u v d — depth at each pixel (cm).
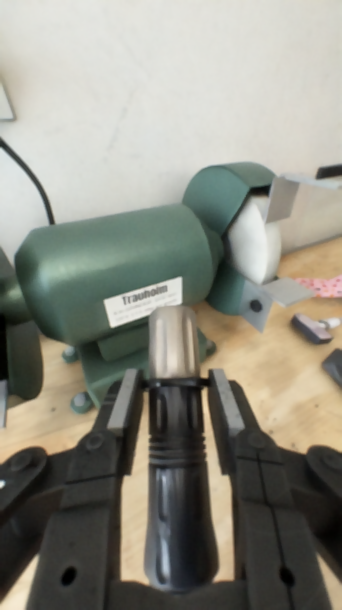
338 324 35.0
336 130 41.2
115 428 7.6
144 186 31.4
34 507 6.0
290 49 30.2
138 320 22.0
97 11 20.9
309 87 34.3
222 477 21.4
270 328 36.0
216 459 22.5
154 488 8.6
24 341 21.9
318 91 35.4
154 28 23.2
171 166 31.6
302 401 26.8
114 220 20.1
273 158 38.4
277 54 29.8
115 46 22.7
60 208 28.3
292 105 34.7
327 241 59.6
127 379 10.0
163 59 24.9
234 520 6.6
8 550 6.0
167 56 24.9
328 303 40.3
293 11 27.9
